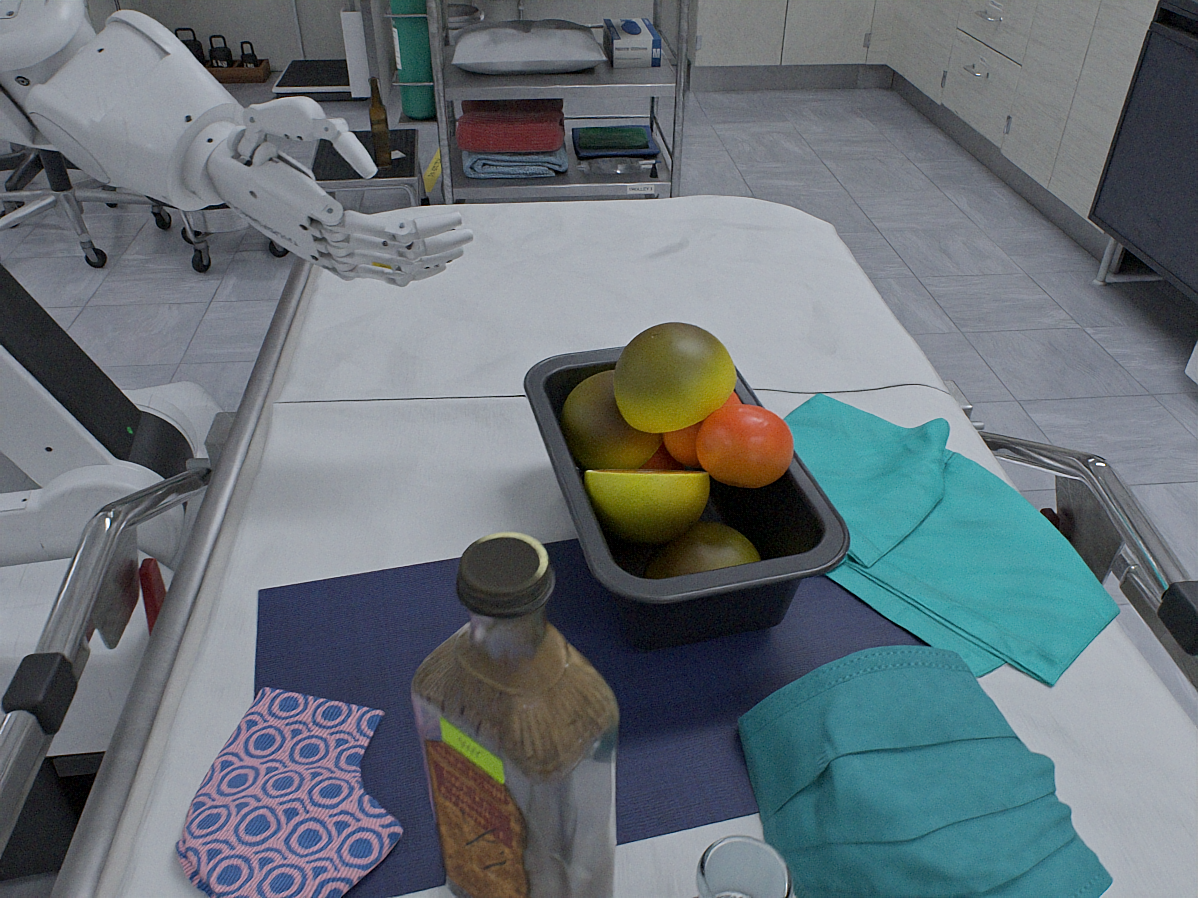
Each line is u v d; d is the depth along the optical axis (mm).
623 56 2438
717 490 690
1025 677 577
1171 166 2131
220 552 668
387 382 840
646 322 934
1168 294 2490
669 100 3847
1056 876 429
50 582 1057
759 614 576
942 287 2513
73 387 1066
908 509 685
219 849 468
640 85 2332
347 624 606
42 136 693
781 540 602
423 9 2350
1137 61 2222
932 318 2374
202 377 2123
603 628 605
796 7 3739
